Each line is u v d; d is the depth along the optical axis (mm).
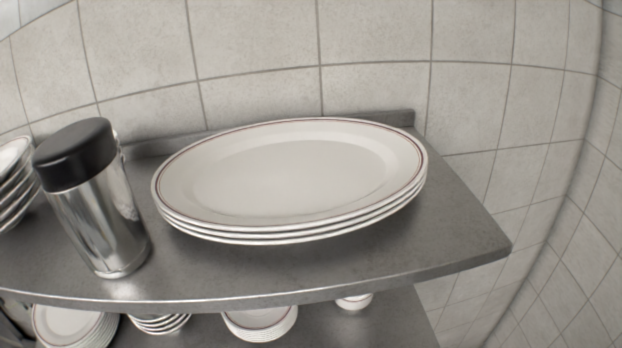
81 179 237
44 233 364
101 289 288
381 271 305
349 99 547
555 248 839
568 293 746
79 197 241
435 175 438
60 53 413
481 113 593
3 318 719
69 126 275
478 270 889
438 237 337
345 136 480
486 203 733
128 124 510
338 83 529
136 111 501
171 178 397
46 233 364
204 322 600
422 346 524
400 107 566
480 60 531
